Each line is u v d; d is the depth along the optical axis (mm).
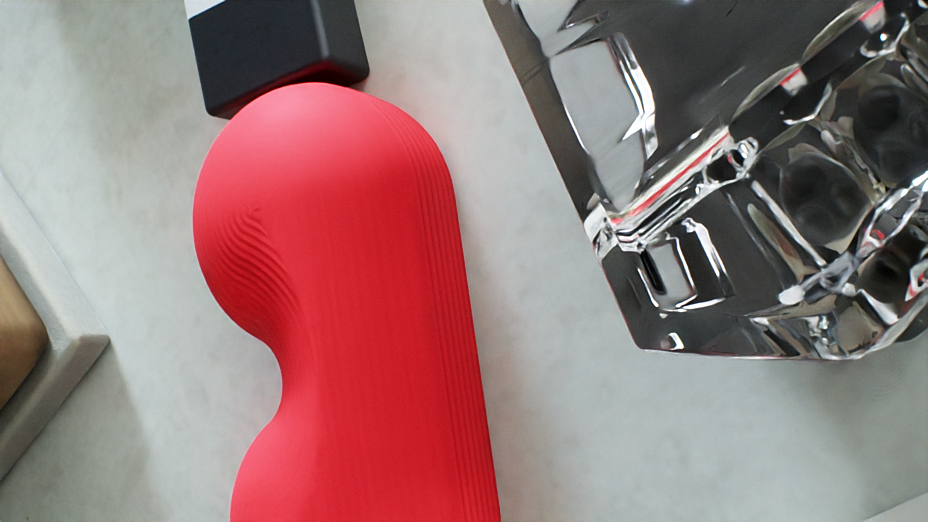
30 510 235
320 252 171
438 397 172
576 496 178
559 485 179
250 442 208
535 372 182
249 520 176
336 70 189
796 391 162
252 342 208
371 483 167
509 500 183
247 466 182
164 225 219
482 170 187
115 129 226
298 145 174
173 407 217
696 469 169
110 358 225
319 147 174
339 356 169
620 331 175
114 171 225
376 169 174
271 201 173
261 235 174
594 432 177
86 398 228
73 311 221
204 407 213
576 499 178
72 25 232
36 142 236
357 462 168
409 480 168
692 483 169
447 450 171
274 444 178
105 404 225
